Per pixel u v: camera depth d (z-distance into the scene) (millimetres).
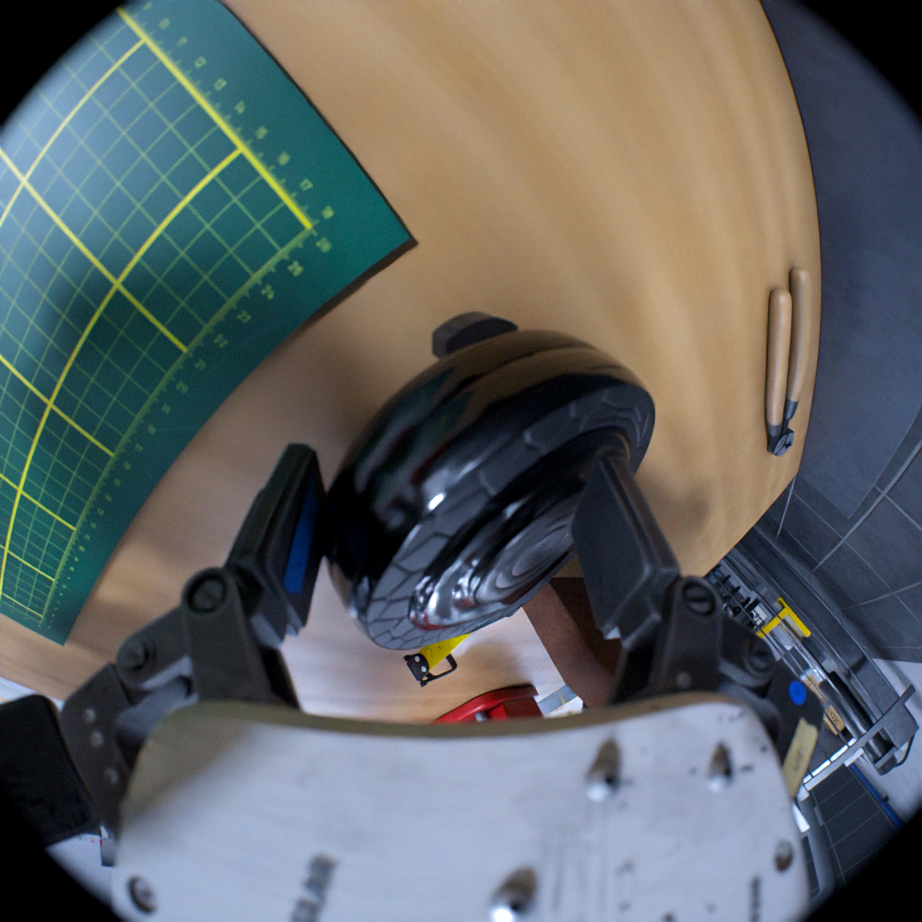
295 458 81
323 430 119
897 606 308
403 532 71
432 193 86
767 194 117
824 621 575
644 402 99
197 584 56
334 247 83
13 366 52
